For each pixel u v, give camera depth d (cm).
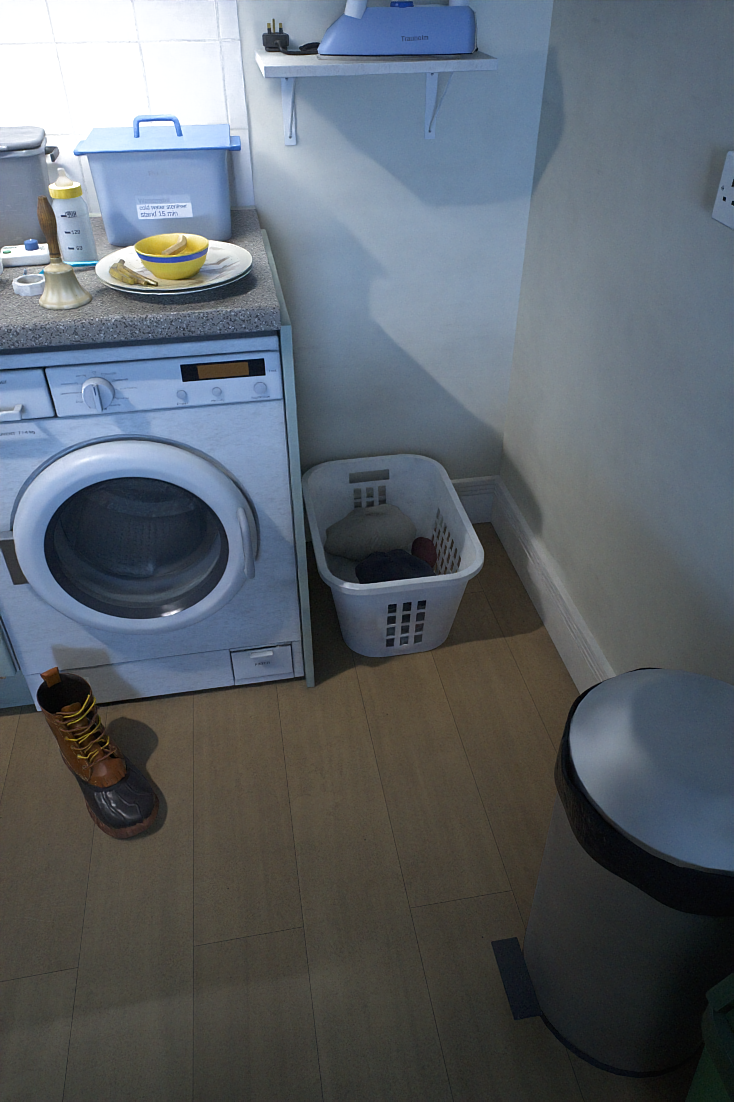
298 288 187.6
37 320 124.1
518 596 210.1
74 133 160.9
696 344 124.8
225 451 146.6
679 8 120.4
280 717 178.0
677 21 121.2
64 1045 126.1
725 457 120.5
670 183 127.3
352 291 190.2
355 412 209.6
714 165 115.7
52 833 155.5
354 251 184.7
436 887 146.0
